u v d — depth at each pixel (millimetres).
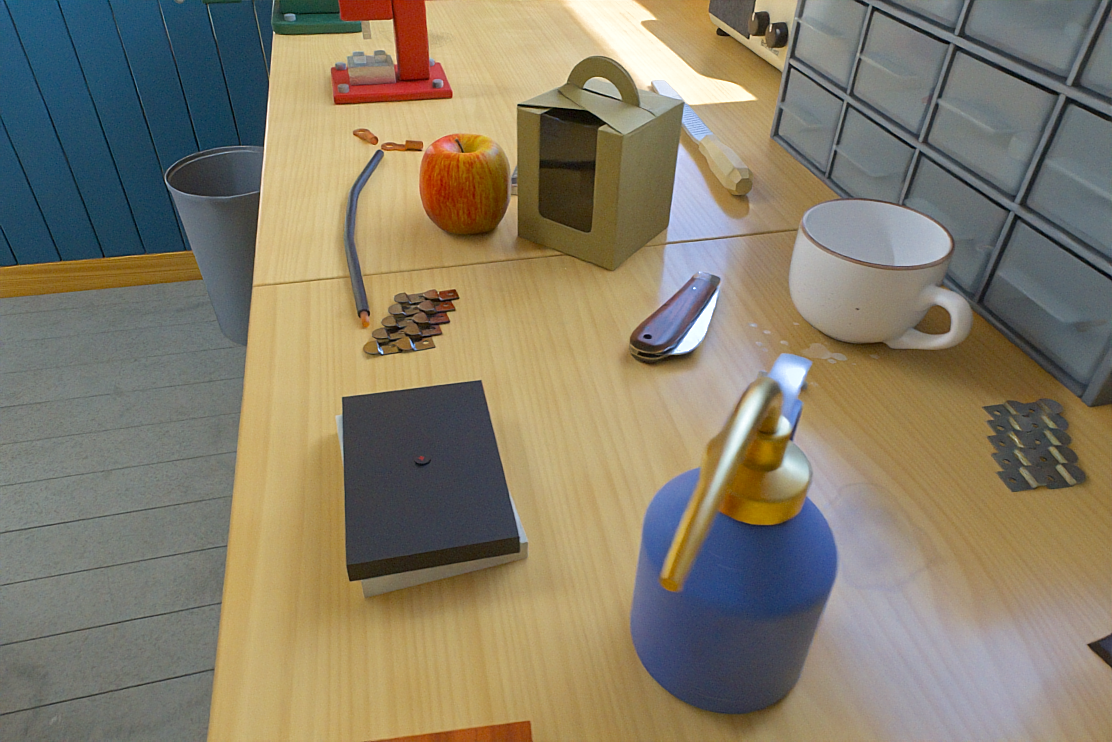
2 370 1916
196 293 2197
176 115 1985
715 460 192
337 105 876
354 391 495
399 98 888
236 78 1966
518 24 1142
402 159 770
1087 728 338
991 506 434
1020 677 355
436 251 633
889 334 522
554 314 568
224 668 348
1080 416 494
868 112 672
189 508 1592
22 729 1243
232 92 1983
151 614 1402
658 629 325
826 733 332
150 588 1444
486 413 446
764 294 596
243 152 1958
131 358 1965
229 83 1969
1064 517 429
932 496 438
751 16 966
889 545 410
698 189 734
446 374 511
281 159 761
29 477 1649
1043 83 503
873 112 667
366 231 656
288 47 1028
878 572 397
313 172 741
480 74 970
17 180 1991
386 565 368
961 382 518
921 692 347
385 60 900
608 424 477
